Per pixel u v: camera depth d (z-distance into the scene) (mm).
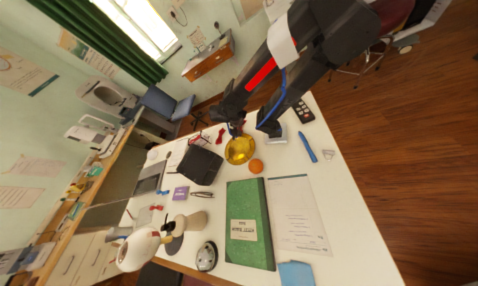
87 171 1530
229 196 453
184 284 638
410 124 831
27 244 1148
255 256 332
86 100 1514
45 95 1442
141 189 788
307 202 340
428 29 1043
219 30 1269
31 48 1429
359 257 256
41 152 1335
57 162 1411
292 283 282
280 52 190
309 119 431
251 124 585
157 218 615
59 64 1592
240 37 1425
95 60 1637
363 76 1137
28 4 1170
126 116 1772
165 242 466
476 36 867
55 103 1493
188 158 492
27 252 1036
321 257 282
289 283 285
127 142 2068
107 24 1228
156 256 514
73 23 1196
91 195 1251
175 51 1533
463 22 942
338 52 172
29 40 1429
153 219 626
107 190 1724
